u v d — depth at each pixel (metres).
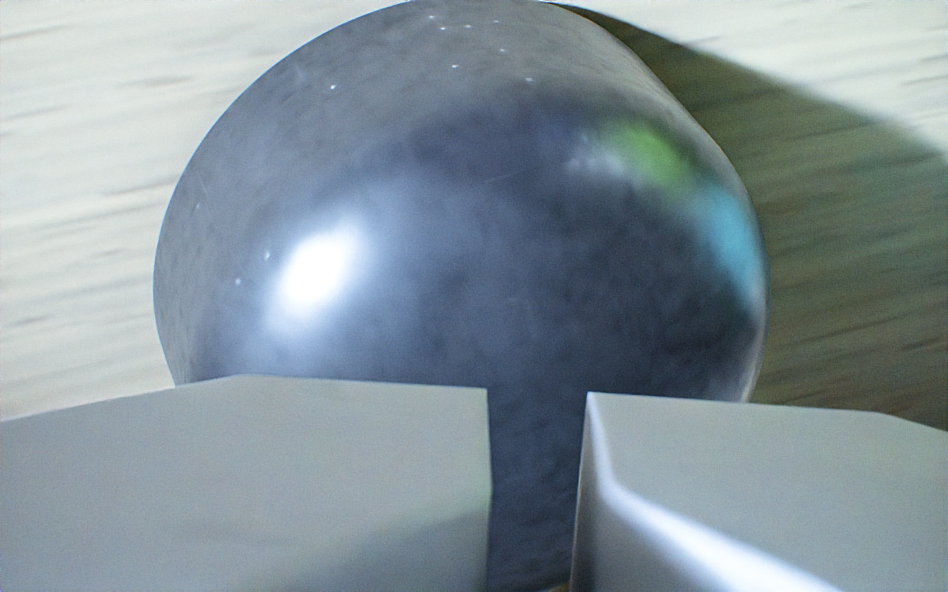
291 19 0.176
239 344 0.162
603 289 0.161
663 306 0.165
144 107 0.175
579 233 0.159
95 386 0.191
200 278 0.167
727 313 0.171
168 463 0.059
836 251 0.218
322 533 0.050
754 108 0.202
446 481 0.059
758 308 0.176
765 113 0.203
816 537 0.053
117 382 0.192
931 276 0.226
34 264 0.181
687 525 0.054
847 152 0.210
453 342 0.158
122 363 0.191
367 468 0.060
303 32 0.177
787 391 0.229
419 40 0.169
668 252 0.164
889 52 0.204
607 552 0.059
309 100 0.167
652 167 0.164
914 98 0.209
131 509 0.051
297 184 0.160
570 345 0.161
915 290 0.227
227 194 0.168
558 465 0.167
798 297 0.220
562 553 0.177
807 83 0.202
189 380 0.169
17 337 0.185
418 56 0.167
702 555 0.053
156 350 0.192
